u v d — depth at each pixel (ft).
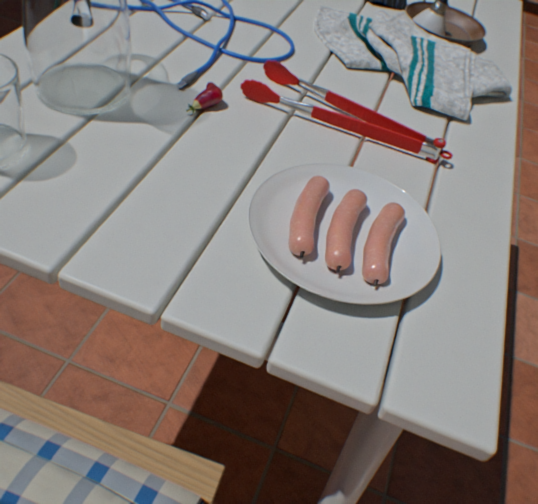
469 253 1.896
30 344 3.993
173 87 2.290
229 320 1.532
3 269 4.395
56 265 1.568
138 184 1.857
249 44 2.662
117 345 4.100
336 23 2.820
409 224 1.890
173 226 1.743
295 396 4.065
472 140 2.407
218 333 1.496
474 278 1.815
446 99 2.452
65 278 1.544
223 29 2.723
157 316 1.539
